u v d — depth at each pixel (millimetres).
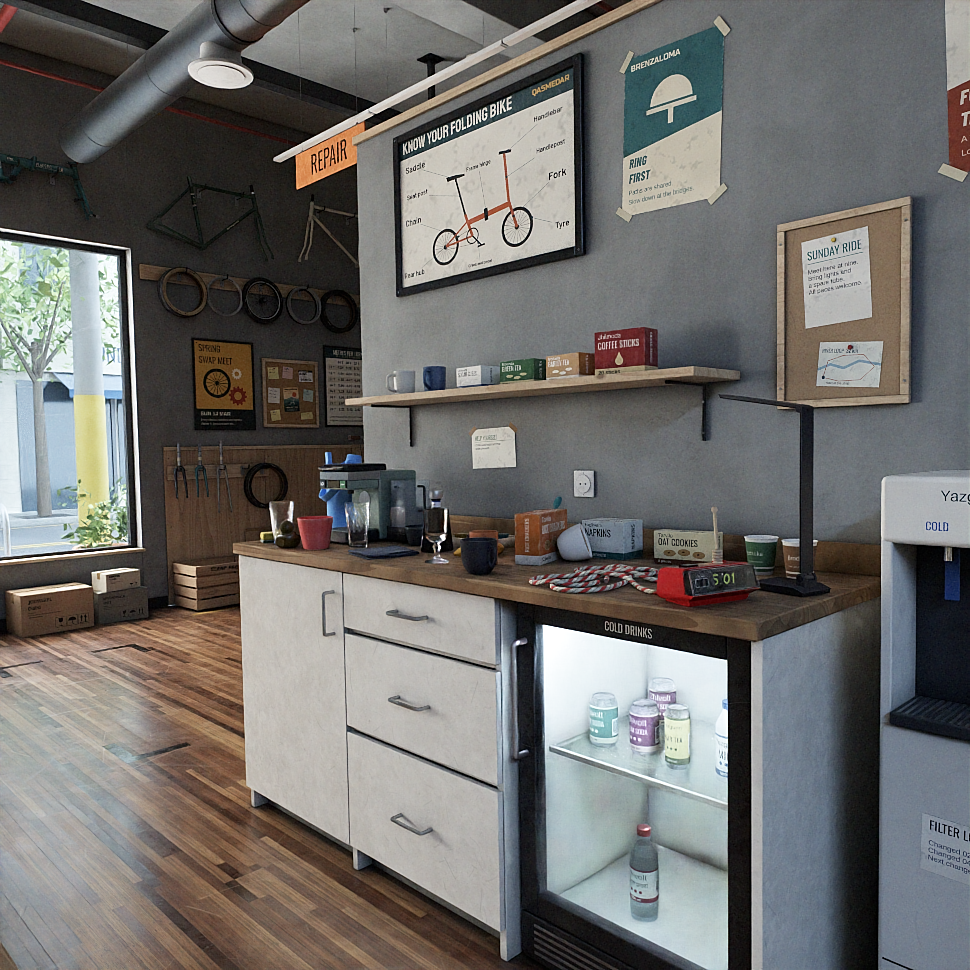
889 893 1471
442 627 1986
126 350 6251
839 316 1846
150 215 6254
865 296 1804
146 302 6249
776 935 1472
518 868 1926
